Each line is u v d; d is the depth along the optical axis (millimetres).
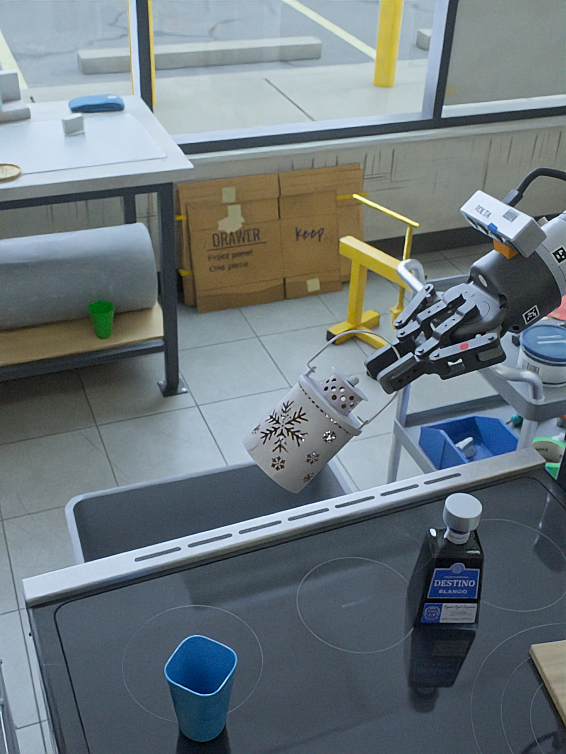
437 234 3838
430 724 965
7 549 2366
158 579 1116
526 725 969
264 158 3334
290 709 973
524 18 3478
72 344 2817
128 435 2774
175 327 2832
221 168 3292
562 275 772
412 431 2046
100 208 3202
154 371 3061
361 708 978
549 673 1008
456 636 1063
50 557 2349
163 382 3002
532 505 1255
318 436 770
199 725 909
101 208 3204
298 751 933
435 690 1000
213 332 3279
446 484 1266
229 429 2819
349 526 1206
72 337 2850
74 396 2926
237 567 1137
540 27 3527
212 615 1073
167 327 2821
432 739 950
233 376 3056
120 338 2857
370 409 2936
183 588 1106
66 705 964
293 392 787
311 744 940
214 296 3382
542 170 767
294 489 791
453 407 2109
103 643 1033
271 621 1070
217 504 1751
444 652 1043
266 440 780
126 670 1005
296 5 8073
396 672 1018
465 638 1061
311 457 777
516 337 1704
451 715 975
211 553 1144
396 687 1001
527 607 1104
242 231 3353
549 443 1963
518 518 1233
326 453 781
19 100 2781
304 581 1123
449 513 982
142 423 2825
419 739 950
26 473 2612
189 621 1064
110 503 1659
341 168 3449
